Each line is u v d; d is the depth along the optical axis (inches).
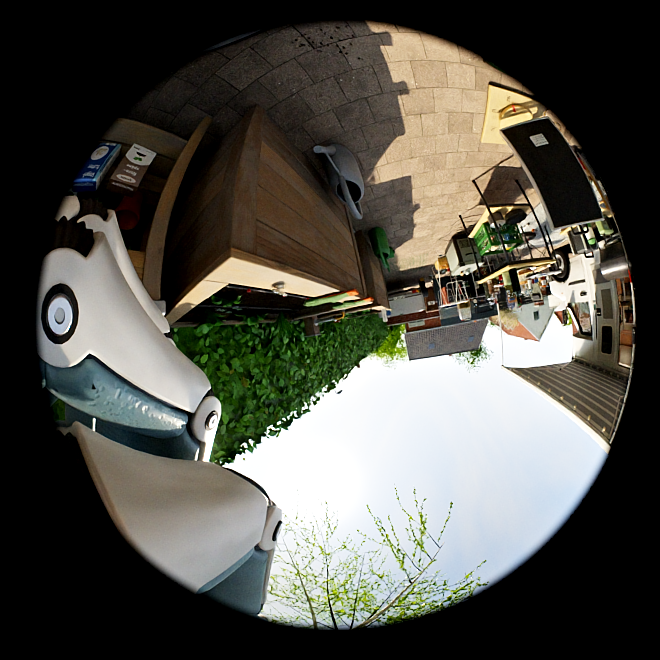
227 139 13.97
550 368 61.59
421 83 7.73
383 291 89.94
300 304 45.68
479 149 19.53
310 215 24.19
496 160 20.55
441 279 155.92
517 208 27.39
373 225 61.34
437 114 14.04
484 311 136.72
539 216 37.00
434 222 60.13
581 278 41.93
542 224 42.27
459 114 12.02
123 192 5.98
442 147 22.86
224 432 33.52
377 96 12.59
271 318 50.78
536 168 8.37
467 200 42.48
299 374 65.67
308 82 9.33
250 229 12.24
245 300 29.45
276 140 16.97
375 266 80.80
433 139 21.12
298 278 16.52
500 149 16.24
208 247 12.75
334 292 26.10
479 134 15.02
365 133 21.77
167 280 19.55
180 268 16.37
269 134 15.33
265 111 13.28
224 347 40.04
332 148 21.79
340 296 26.52
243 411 40.82
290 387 58.43
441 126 16.87
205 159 16.85
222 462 29.27
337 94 12.40
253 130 11.69
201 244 13.52
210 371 34.72
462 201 43.60
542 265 25.92
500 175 25.44
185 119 7.58
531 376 68.21
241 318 40.55
